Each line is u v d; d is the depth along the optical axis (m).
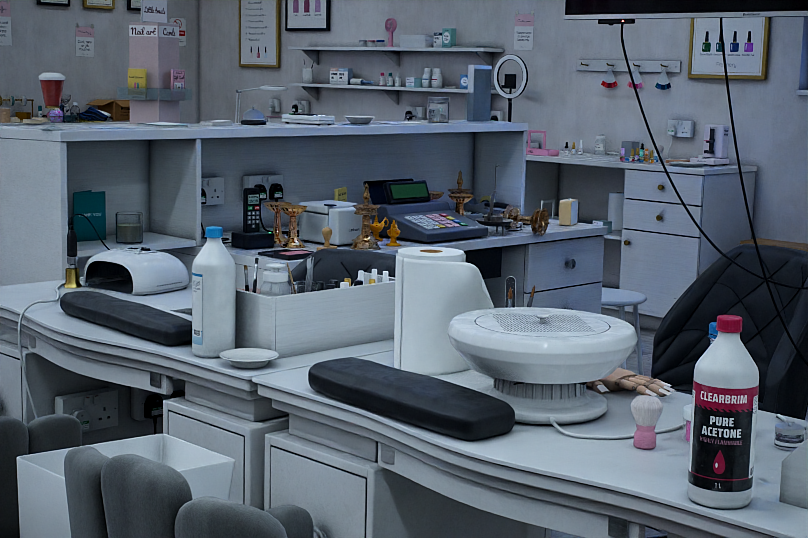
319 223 4.127
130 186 4.122
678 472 1.848
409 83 8.369
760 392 3.446
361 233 4.054
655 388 2.250
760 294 3.483
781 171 6.730
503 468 1.894
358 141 4.785
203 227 4.340
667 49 7.149
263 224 4.518
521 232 4.567
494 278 4.656
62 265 3.698
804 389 3.173
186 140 4.006
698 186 6.486
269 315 2.480
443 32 8.149
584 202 7.600
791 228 6.718
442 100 4.846
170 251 4.118
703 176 6.474
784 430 1.963
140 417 3.168
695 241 6.526
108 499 1.490
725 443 1.677
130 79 6.159
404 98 8.615
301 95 9.346
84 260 4.038
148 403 3.163
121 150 4.083
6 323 3.026
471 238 4.370
